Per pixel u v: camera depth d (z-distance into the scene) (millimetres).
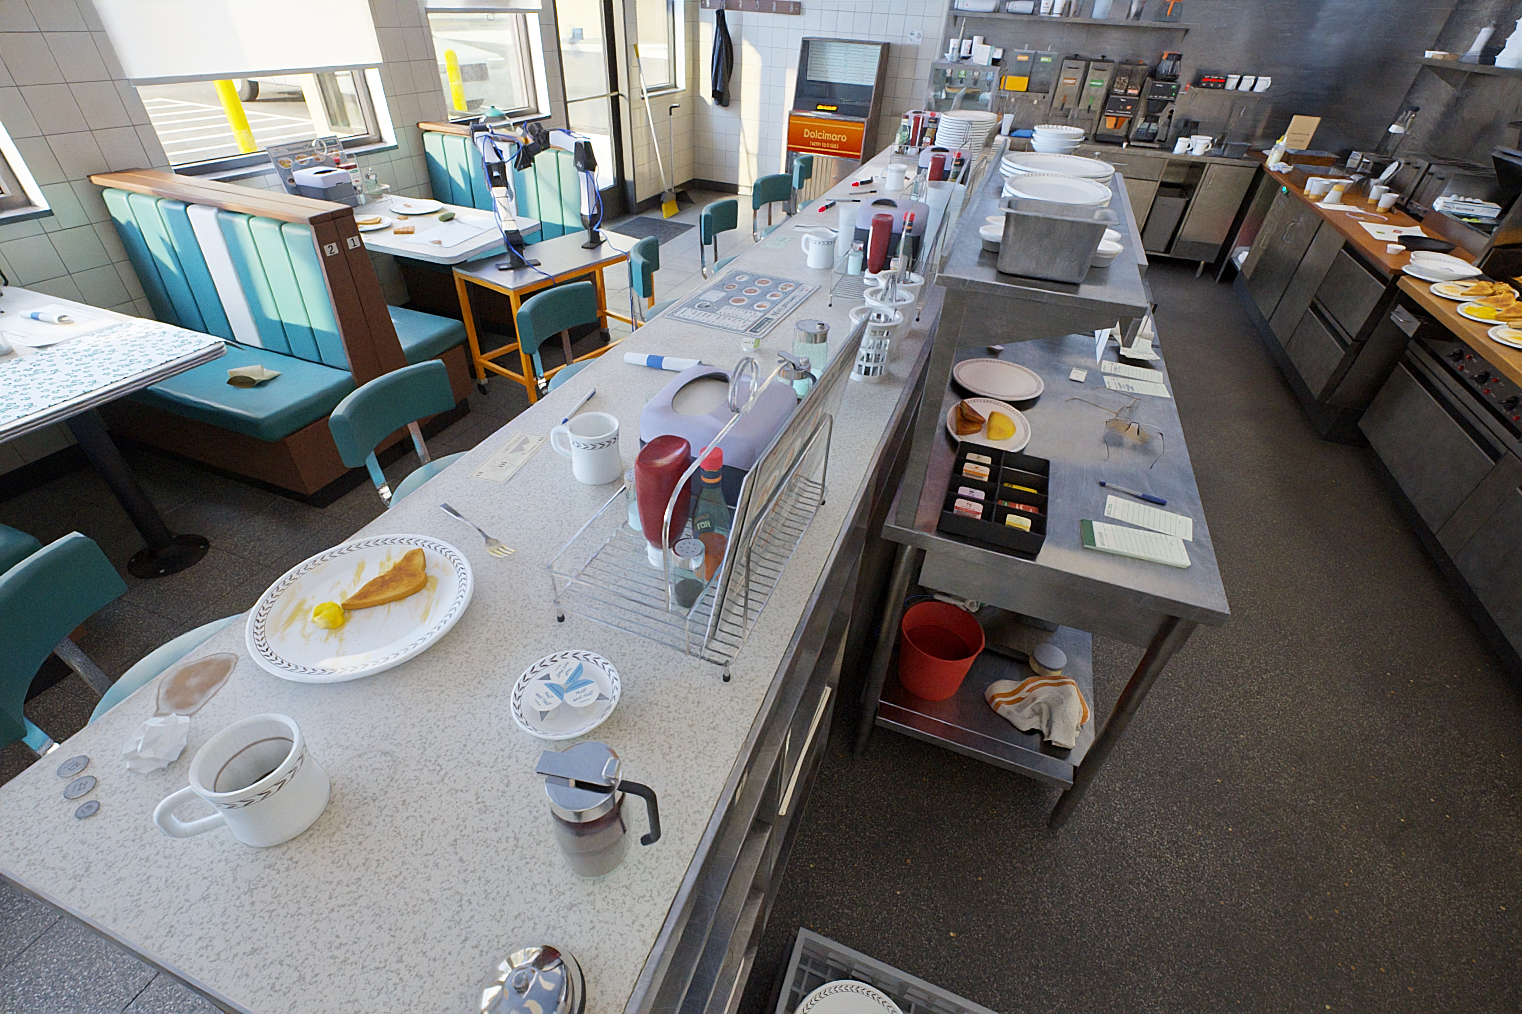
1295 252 4198
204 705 744
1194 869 1737
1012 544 1344
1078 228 1014
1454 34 4732
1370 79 5171
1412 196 4014
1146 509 1481
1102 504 1490
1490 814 1904
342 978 549
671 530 846
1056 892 1675
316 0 3269
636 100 6018
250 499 2755
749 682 801
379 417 1523
